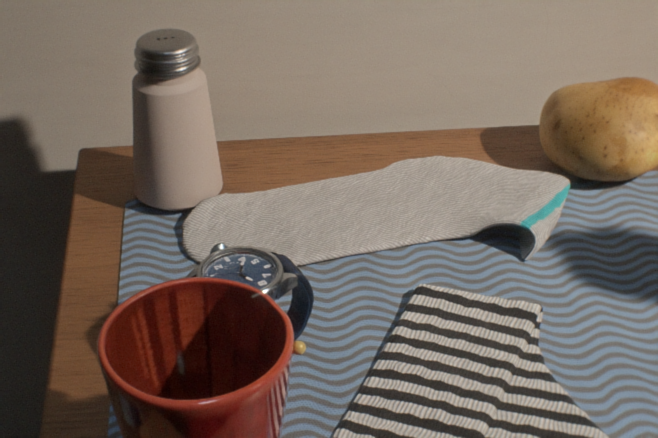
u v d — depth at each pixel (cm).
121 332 63.6
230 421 59.1
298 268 73.6
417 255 82.6
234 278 72.2
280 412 62.0
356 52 93.3
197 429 58.8
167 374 66.7
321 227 84.5
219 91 94.2
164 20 90.8
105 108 94.2
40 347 105.7
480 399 71.2
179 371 67.0
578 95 87.6
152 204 86.0
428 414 70.3
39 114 94.1
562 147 87.2
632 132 85.4
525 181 87.7
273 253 74.3
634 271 81.0
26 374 107.1
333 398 72.2
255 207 86.4
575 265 81.6
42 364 106.6
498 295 79.3
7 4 89.3
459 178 88.9
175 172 84.6
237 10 90.8
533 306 76.9
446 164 90.3
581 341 75.8
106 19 90.5
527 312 76.6
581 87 88.2
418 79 94.9
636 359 74.5
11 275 101.6
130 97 93.9
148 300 64.6
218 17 91.0
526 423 70.0
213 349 66.7
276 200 87.1
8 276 101.6
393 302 78.9
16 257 100.7
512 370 73.2
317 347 75.7
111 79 93.0
